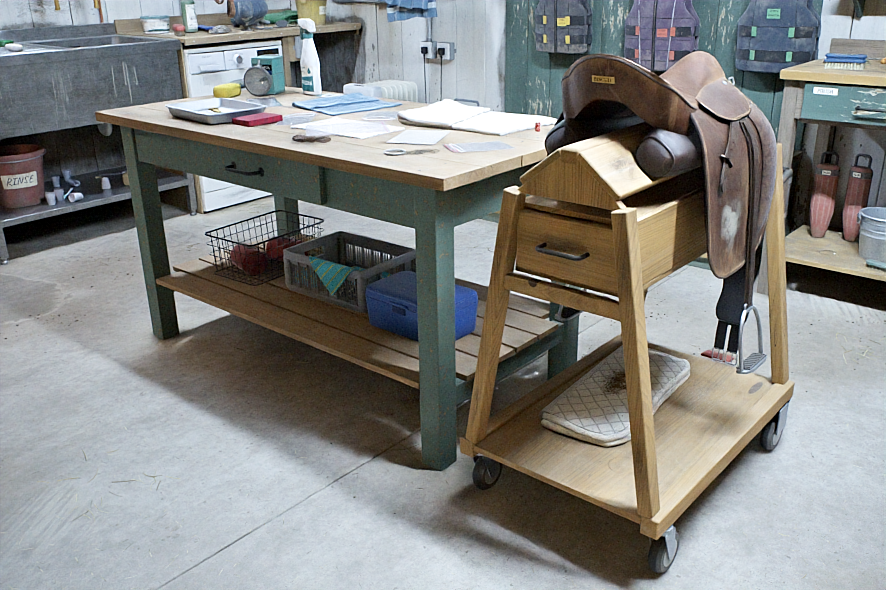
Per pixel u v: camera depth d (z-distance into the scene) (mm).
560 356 2559
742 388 2209
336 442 2312
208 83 4274
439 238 1941
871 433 2312
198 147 2439
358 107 2676
